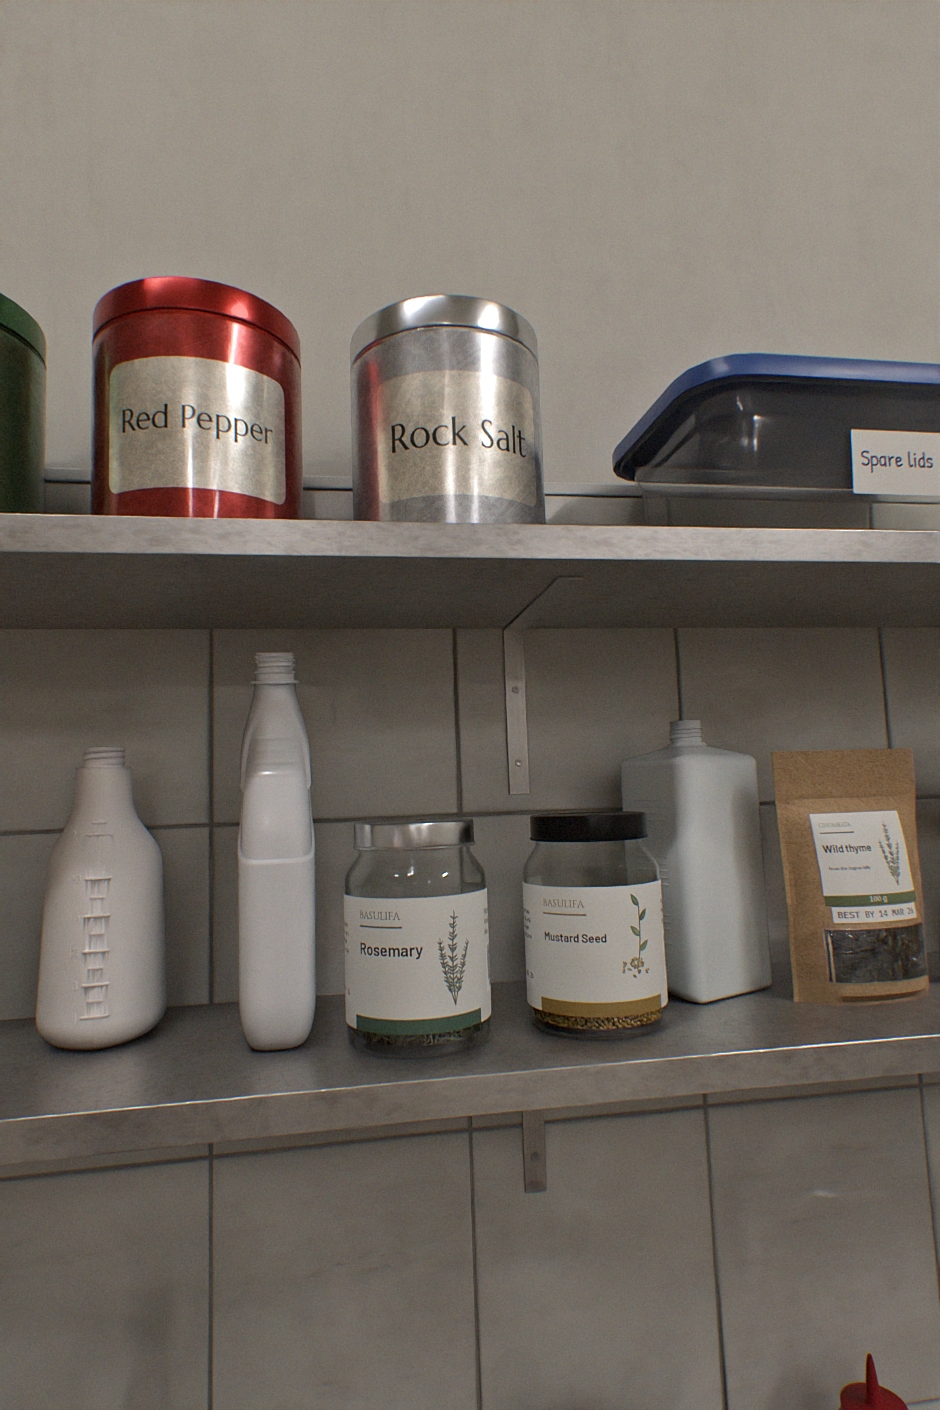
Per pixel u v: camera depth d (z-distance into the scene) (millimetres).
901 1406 624
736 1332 695
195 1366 628
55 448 684
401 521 550
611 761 731
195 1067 500
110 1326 622
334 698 698
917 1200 732
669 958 618
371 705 702
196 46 741
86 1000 534
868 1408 622
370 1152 664
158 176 722
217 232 726
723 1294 696
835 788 627
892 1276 721
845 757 633
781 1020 556
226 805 675
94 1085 475
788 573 566
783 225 818
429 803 701
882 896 598
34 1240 620
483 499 547
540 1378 666
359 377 587
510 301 763
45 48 719
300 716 563
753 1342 696
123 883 556
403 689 708
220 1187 643
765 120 828
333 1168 658
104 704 668
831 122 840
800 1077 499
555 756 723
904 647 789
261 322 554
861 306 822
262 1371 634
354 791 692
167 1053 530
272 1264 643
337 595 584
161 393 521
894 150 848
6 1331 611
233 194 732
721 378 560
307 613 639
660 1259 691
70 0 727
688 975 603
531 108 788
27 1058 531
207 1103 445
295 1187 652
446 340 555
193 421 522
